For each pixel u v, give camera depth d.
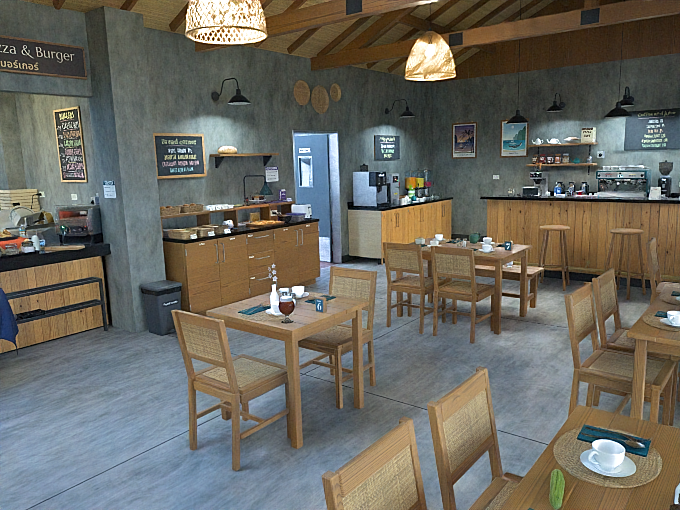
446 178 10.910
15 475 3.040
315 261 7.354
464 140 10.540
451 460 1.862
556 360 4.481
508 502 1.485
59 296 5.405
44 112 6.496
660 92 8.467
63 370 4.585
